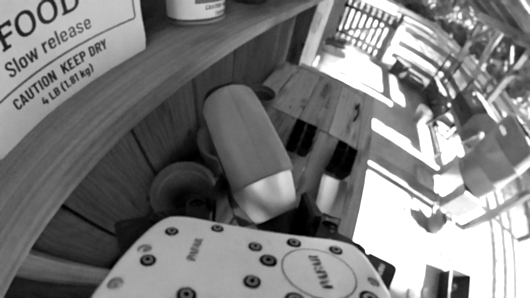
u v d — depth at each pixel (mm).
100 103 112
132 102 117
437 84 2714
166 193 486
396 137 2238
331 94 981
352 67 3158
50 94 94
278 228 129
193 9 184
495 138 1077
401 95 2959
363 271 62
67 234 262
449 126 2449
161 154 494
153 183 430
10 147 74
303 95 933
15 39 51
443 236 1485
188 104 509
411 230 1506
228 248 67
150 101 131
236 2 281
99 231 355
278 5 301
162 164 518
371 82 2969
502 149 988
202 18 196
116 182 367
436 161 2129
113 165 342
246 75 777
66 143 90
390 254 1359
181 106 483
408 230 1504
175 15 189
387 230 1489
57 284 217
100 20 101
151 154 452
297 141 717
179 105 473
